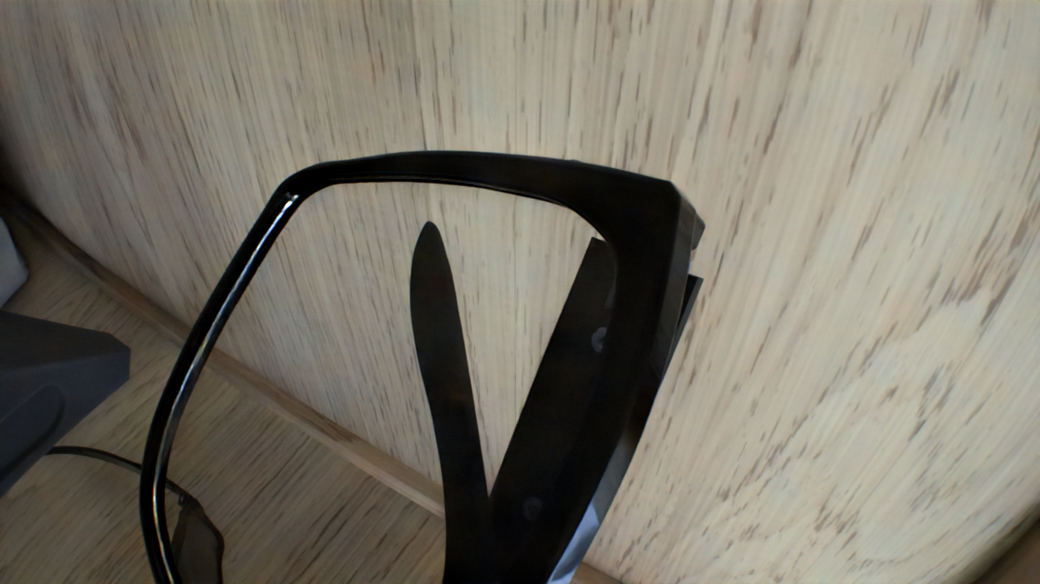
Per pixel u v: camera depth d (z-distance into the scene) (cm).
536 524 5.5
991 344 12.9
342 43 17.6
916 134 11.4
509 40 14.9
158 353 39.4
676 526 24.2
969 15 9.3
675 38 12.9
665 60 13.3
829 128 12.3
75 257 42.5
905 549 18.5
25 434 6.9
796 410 17.5
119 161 30.2
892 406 15.6
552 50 14.5
